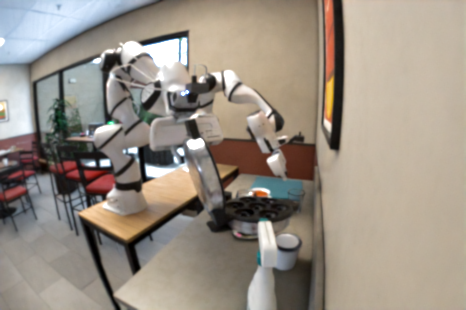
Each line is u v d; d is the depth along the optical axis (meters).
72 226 2.219
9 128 3.448
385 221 0.166
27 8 1.486
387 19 0.160
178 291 0.516
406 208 0.129
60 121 2.790
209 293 0.516
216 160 2.540
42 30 2.239
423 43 0.102
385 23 0.167
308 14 1.814
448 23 0.069
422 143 0.114
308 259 0.643
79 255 1.743
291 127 2.164
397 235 0.136
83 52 2.907
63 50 3.095
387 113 0.183
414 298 0.089
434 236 0.087
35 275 1.328
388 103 0.180
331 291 0.336
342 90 0.468
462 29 0.059
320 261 0.498
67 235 2.026
